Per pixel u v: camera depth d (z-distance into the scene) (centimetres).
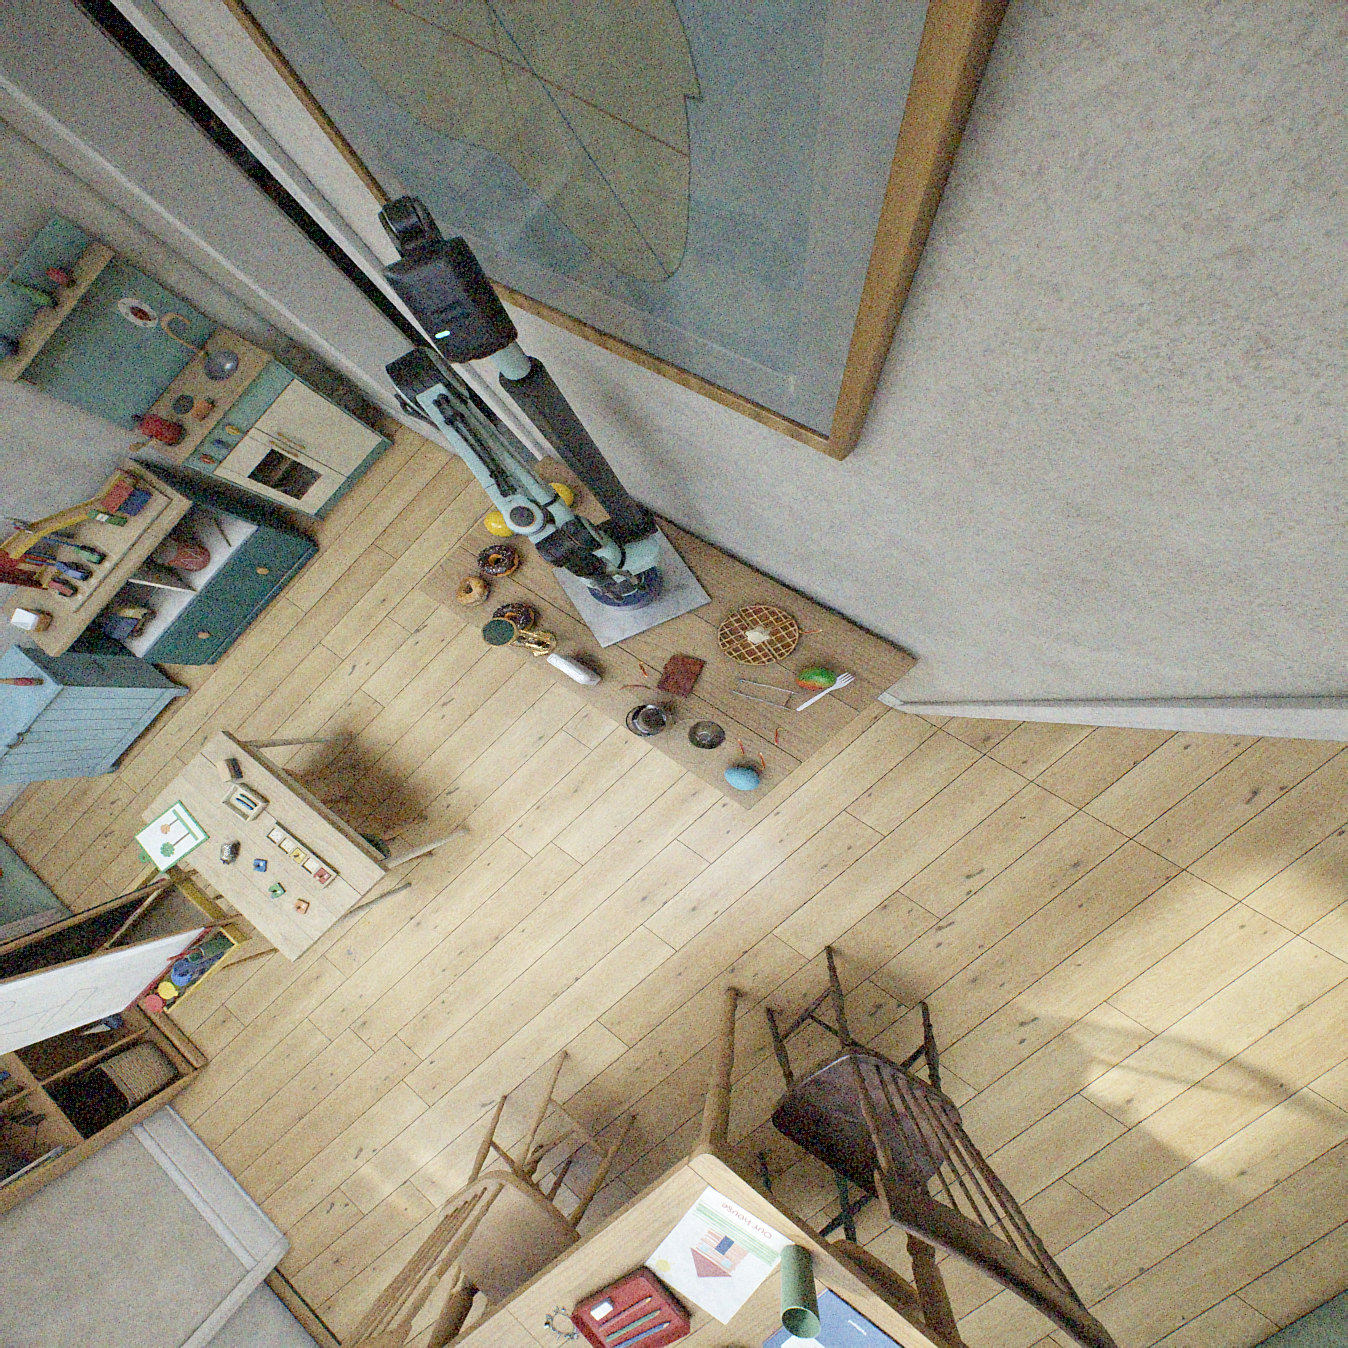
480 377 87.0
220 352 162.1
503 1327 102.6
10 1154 179.7
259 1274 187.5
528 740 191.3
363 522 214.0
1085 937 149.2
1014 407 29.5
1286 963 138.9
